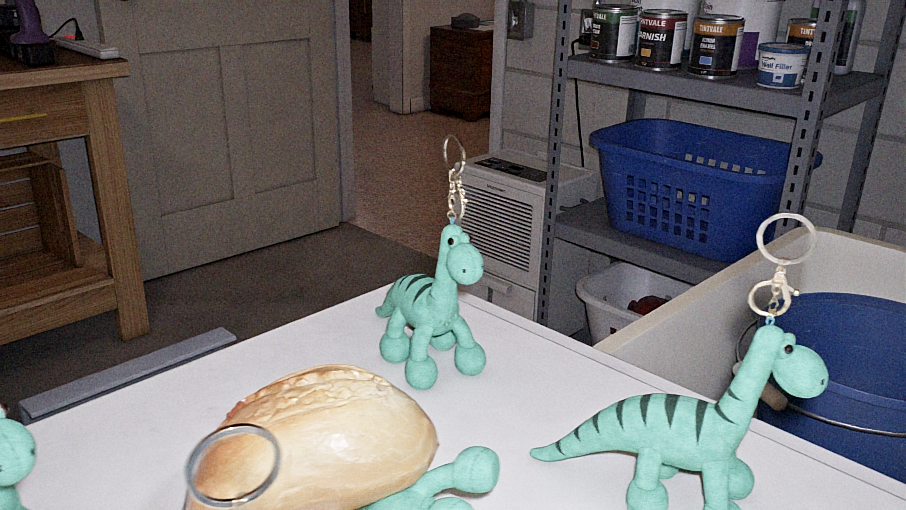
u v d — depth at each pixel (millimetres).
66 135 2272
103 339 2595
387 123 5285
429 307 637
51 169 2445
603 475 552
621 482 546
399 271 3127
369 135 4996
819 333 1149
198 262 3113
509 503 524
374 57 5737
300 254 3259
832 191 2029
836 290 1218
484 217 2455
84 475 543
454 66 5326
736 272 1064
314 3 3128
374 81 5807
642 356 919
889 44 1849
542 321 2295
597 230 2112
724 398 489
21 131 2171
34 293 2344
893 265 1156
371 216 3680
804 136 1643
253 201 3202
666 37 1838
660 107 2297
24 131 2177
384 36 5605
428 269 3150
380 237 3447
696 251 1965
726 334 1078
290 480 421
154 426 594
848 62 1834
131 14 2666
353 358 688
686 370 1014
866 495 541
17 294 2334
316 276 3068
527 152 2687
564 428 601
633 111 2354
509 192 2355
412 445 443
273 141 3200
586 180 2396
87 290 2440
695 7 1997
